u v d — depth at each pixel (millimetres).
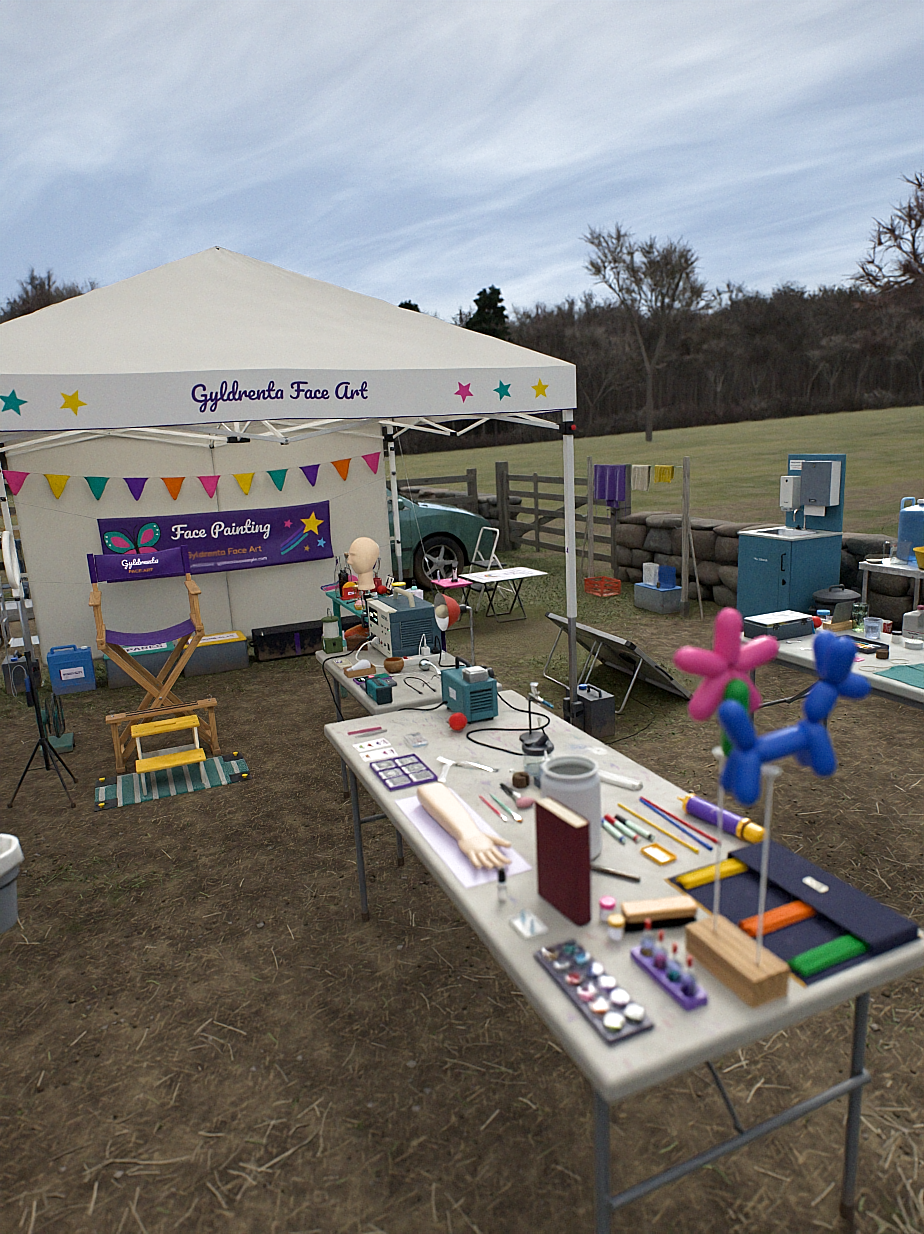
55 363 3305
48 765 4068
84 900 3162
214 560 6506
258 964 2719
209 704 4509
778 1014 1361
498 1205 1827
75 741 4925
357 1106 2118
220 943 2844
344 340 4038
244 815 3824
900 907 2859
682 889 1725
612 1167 1907
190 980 2654
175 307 4047
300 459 6699
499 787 2275
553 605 8116
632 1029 1319
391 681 3270
